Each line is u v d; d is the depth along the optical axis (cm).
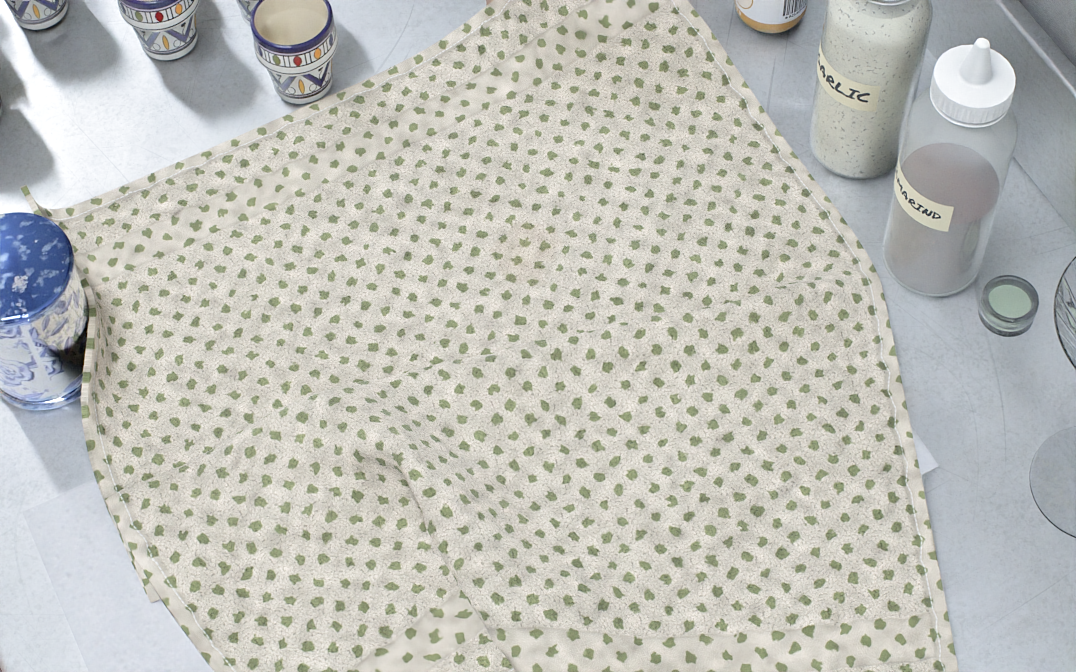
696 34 124.5
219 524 109.5
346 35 130.0
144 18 124.6
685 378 114.4
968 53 103.9
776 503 110.4
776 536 109.4
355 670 105.8
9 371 112.1
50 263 108.9
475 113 125.7
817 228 120.4
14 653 107.2
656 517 110.2
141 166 124.7
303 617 107.5
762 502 110.5
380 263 119.7
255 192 122.8
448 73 127.4
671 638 106.3
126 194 123.0
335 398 111.4
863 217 121.3
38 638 107.7
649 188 122.3
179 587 107.9
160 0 123.4
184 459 112.8
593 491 111.1
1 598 109.0
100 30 130.9
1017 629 106.5
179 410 114.7
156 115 126.9
